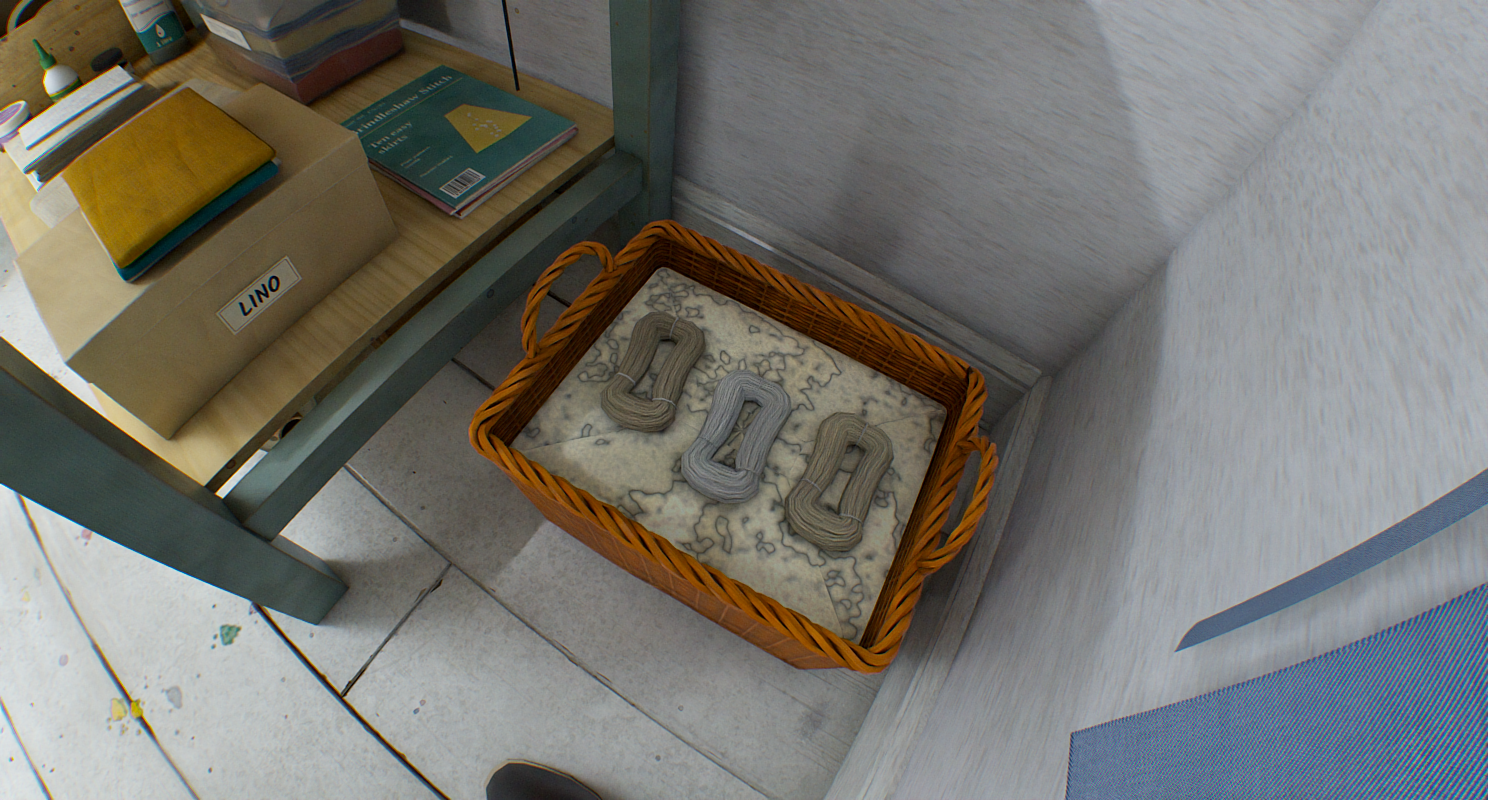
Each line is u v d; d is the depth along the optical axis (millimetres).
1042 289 640
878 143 630
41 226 572
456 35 873
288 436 487
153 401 418
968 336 746
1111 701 273
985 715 399
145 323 382
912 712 505
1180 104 419
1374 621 147
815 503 544
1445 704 79
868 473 543
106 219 352
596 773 550
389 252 591
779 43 604
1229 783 130
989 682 426
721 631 642
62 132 581
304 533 639
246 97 512
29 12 601
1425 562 136
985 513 643
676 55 648
